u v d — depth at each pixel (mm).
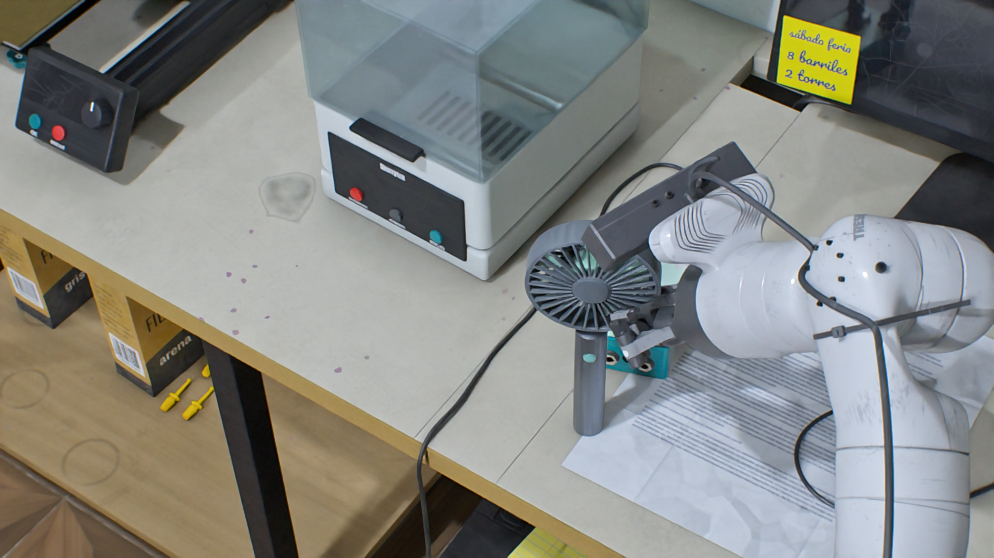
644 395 1311
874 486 823
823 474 1256
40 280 2110
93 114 1422
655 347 1294
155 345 2045
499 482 1256
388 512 1971
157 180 1491
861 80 1373
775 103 1550
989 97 1316
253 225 1450
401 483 2000
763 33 1622
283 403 2088
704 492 1246
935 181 1455
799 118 1535
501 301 1384
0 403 2095
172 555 1943
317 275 1407
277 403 2088
